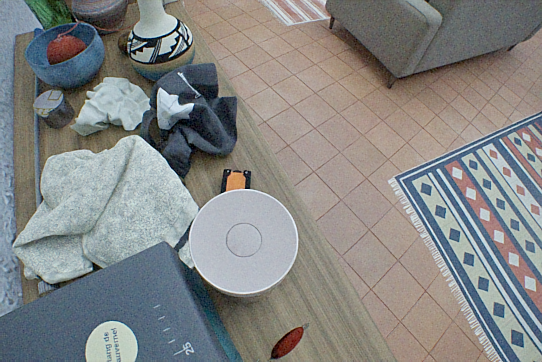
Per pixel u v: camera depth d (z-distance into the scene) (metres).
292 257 0.232
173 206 0.381
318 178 1.414
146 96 0.514
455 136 1.654
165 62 0.488
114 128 0.484
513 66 2.185
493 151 1.629
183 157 0.418
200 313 0.216
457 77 1.968
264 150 0.487
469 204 1.417
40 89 0.518
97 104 0.436
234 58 1.794
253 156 0.479
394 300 1.152
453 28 1.402
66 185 0.361
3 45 0.563
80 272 0.346
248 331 0.350
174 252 0.248
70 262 0.347
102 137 0.472
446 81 1.921
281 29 2.002
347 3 1.704
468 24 1.426
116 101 0.472
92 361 0.178
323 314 0.368
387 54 1.598
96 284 0.206
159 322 0.199
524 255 1.293
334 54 1.908
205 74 0.461
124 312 0.199
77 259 0.355
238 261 0.231
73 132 0.472
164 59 0.483
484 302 1.161
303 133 1.539
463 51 1.711
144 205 0.370
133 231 0.361
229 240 0.237
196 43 0.614
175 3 0.699
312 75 1.774
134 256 0.221
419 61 1.581
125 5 0.581
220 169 0.462
